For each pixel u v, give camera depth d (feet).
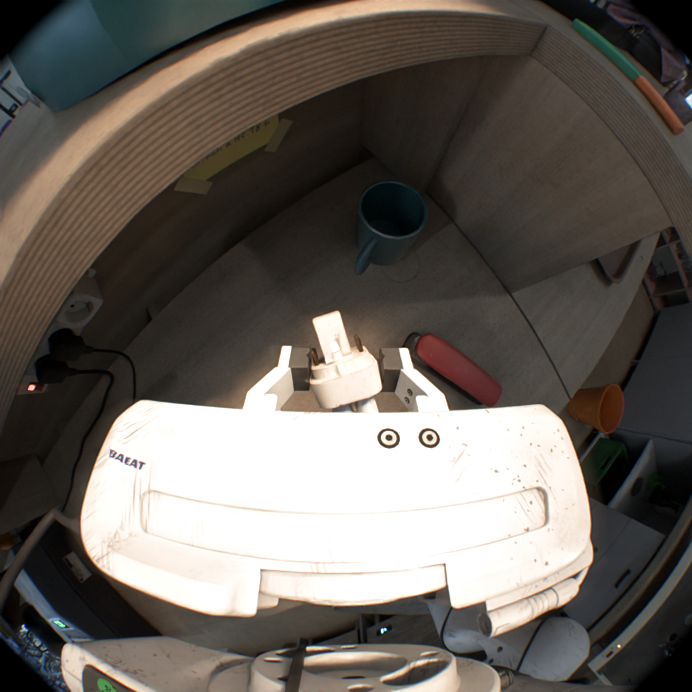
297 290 1.203
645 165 0.287
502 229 0.988
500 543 0.206
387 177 1.243
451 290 1.216
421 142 0.912
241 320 1.192
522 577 0.174
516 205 0.829
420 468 0.275
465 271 1.223
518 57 0.355
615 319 1.232
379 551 0.216
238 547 0.208
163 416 0.299
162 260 1.075
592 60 0.196
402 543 0.222
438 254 1.224
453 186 1.056
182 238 1.060
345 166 1.402
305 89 0.264
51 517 0.187
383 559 0.210
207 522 0.222
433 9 0.174
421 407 0.367
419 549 0.216
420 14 0.181
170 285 1.279
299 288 1.204
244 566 0.186
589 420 3.363
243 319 1.193
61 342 0.670
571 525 0.203
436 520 0.238
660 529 1.830
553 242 0.783
